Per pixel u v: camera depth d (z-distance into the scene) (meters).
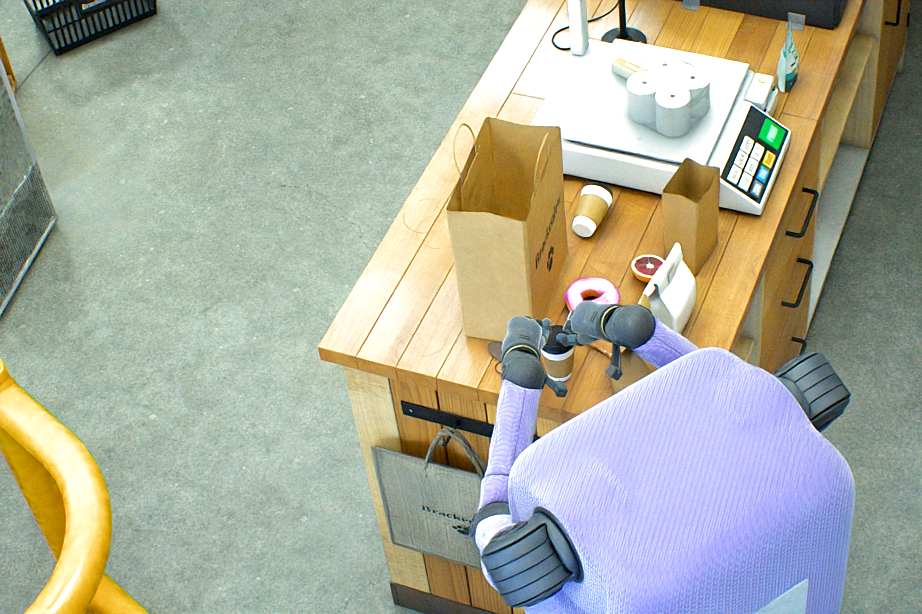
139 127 5.171
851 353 4.266
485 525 2.539
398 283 3.320
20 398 3.043
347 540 4.029
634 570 2.229
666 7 3.838
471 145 3.575
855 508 3.938
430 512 3.445
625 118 3.412
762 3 3.752
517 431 2.722
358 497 4.115
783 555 2.305
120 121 5.202
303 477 4.174
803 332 4.130
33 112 5.283
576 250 3.331
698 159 3.308
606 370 2.816
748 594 2.314
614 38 3.758
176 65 5.367
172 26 5.515
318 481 4.161
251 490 4.162
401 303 3.281
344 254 4.696
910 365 4.218
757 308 3.436
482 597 3.708
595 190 3.350
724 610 2.302
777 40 3.719
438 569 3.693
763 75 3.501
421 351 3.190
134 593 3.981
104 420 4.366
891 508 3.926
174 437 4.303
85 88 5.337
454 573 3.678
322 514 4.090
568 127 3.410
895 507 3.926
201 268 4.716
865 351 4.265
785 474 2.303
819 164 3.761
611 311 2.814
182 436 4.303
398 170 4.911
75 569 2.766
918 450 4.033
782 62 3.541
